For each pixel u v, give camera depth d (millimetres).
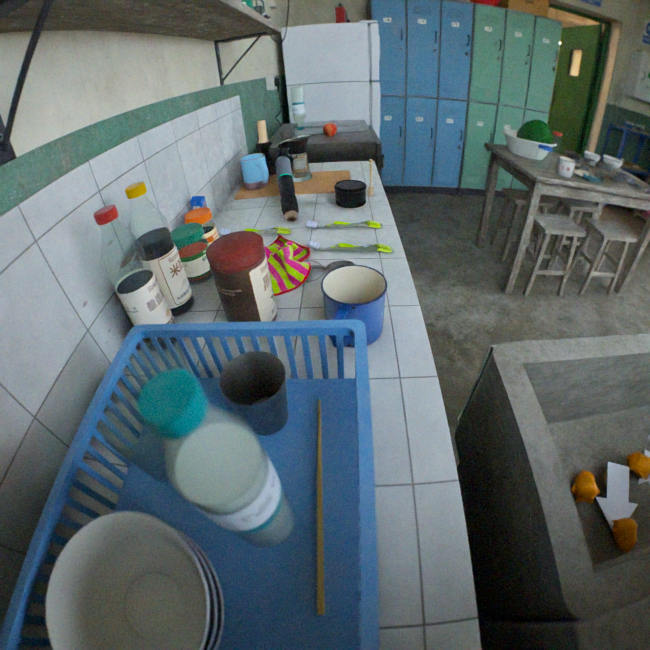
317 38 1508
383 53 2092
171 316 495
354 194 814
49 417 311
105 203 424
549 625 216
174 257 502
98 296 422
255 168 951
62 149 323
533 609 253
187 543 200
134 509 295
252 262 439
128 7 272
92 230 400
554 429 558
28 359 287
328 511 298
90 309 404
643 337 445
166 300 530
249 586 243
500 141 2502
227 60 882
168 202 623
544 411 535
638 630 154
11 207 258
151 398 139
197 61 678
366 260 654
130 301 421
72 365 362
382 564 267
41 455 288
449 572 253
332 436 362
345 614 222
